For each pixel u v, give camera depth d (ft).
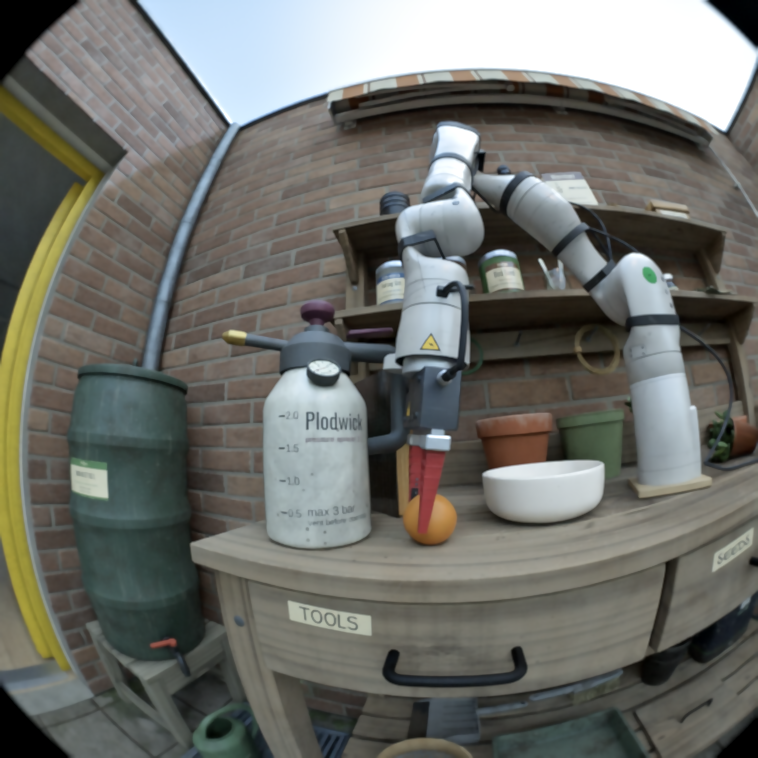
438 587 0.582
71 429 1.439
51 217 2.962
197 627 1.753
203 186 3.560
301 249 3.008
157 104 2.225
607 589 0.505
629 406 1.638
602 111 2.575
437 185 1.060
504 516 0.952
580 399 2.143
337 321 2.047
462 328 0.636
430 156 1.528
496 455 1.645
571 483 0.815
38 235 3.123
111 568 1.284
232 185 3.707
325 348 1.002
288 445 0.860
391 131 3.238
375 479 1.396
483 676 0.429
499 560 0.650
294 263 2.978
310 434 0.870
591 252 1.248
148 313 3.074
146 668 1.048
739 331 1.595
